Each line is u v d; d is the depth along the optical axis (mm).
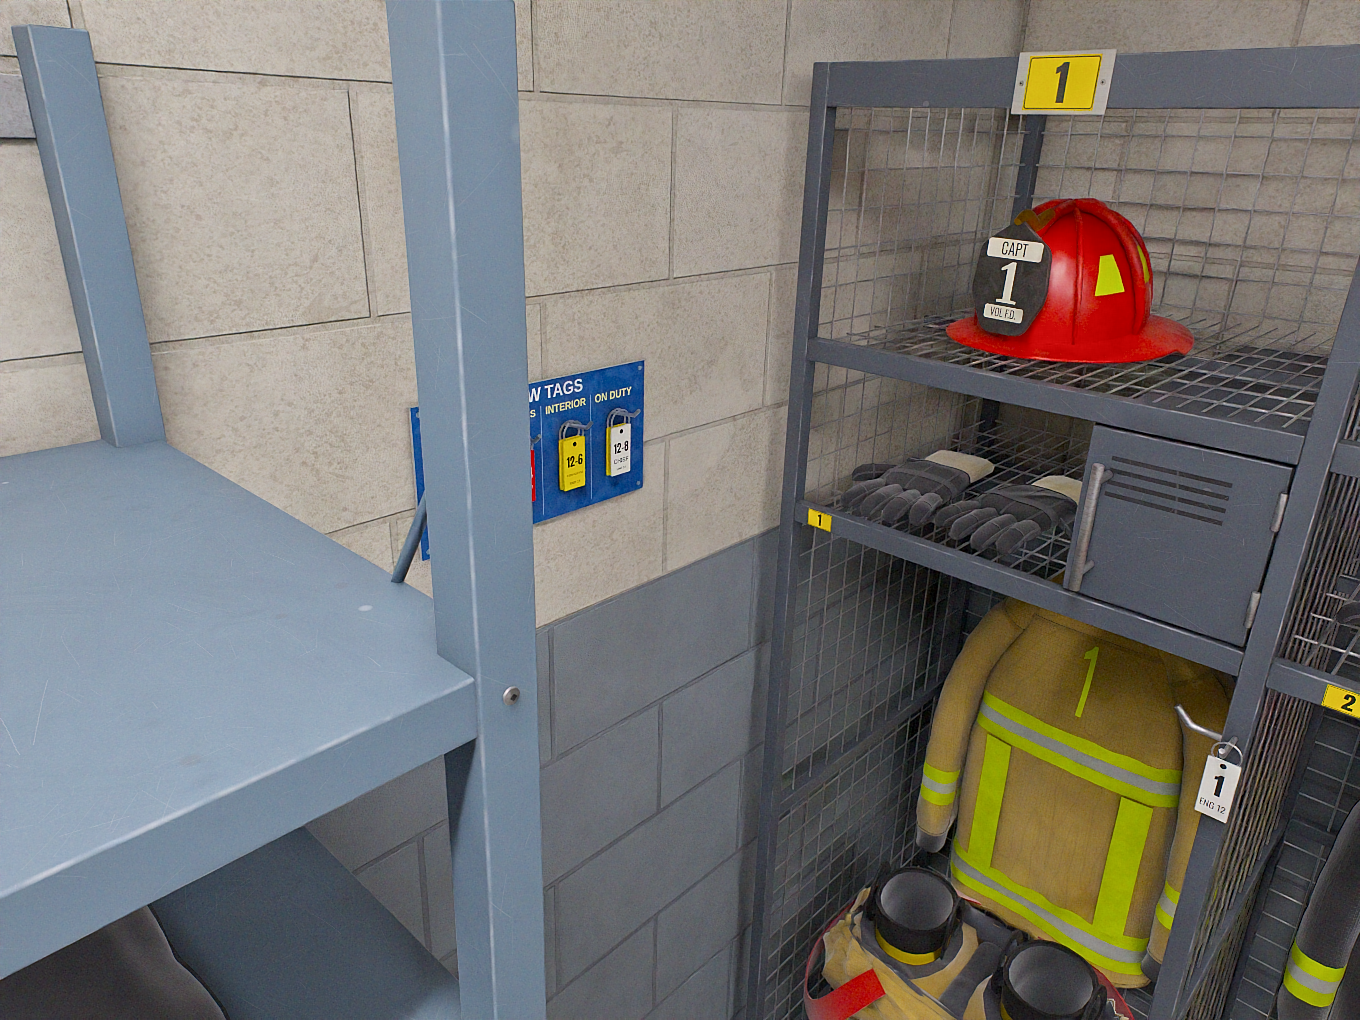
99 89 678
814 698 1764
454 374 404
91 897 351
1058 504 1326
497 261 399
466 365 402
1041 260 1194
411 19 363
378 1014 611
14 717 421
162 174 753
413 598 531
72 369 745
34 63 650
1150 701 1615
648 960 1587
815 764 1838
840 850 2028
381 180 883
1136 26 1522
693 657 1448
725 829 1656
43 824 360
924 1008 1583
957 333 1334
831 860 1850
